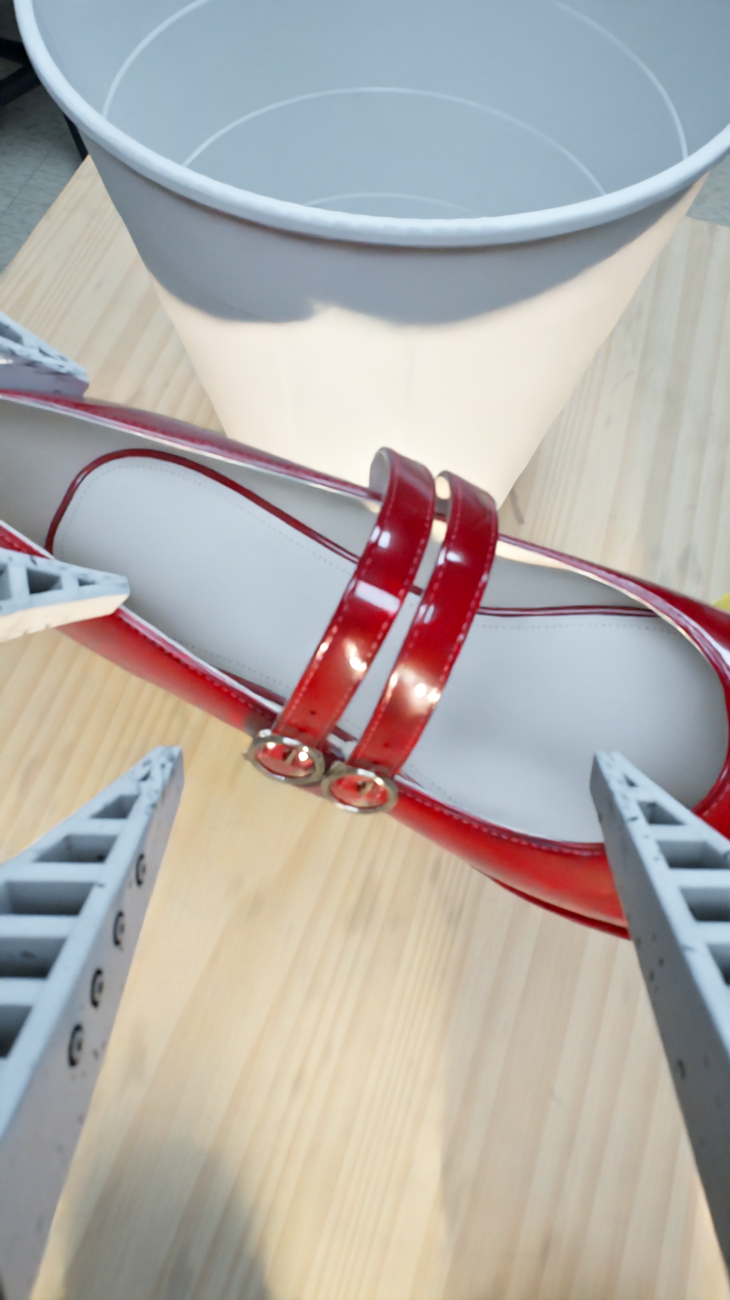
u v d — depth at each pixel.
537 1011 0.421
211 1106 0.397
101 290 0.612
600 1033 0.418
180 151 0.419
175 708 0.480
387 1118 0.398
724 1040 0.092
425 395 0.340
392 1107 0.400
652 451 0.572
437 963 0.428
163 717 0.477
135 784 0.138
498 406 0.362
